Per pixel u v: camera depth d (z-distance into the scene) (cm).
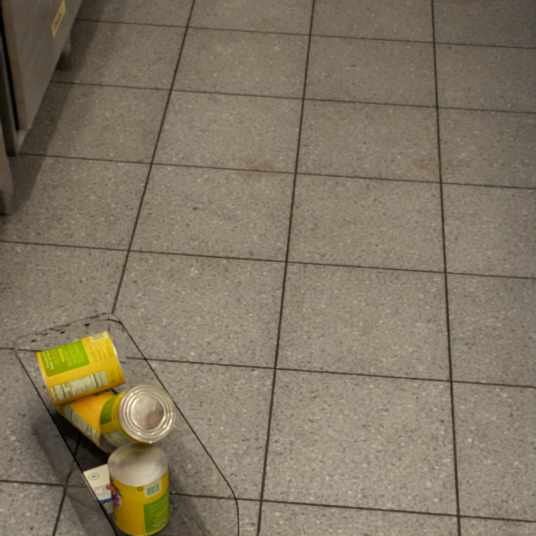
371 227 196.4
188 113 220.6
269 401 165.8
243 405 165.0
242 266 187.8
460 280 186.9
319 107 223.5
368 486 154.8
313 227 195.9
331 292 183.8
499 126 220.4
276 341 175.0
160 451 143.8
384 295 183.6
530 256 191.9
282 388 167.8
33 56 181.0
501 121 221.7
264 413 164.0
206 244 191.7
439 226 197.2
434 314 180.6
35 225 193.9
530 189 205.8
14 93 177.0
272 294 183.0
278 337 175.7
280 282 185.2
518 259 191.2
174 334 175.5
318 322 178.5
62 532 147.6
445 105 225.4
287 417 163.6
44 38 187.1
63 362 148.8
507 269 189.3
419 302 182.6
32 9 178.4
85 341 150.7
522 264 190.3
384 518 150.9
